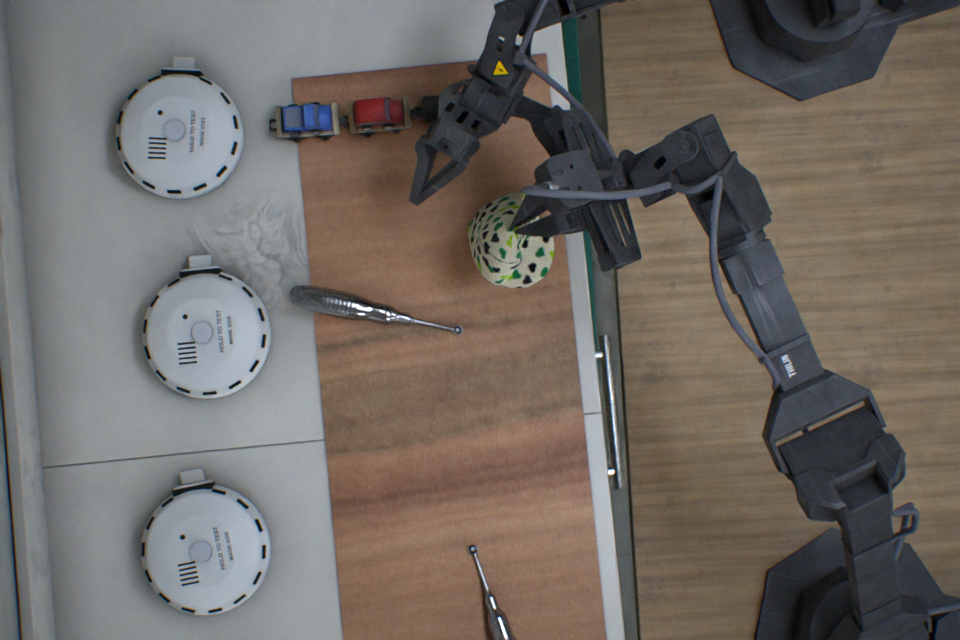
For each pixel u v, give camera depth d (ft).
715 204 4.645
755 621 5.945
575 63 8.282
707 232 4.809
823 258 6.035
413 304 5.671
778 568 5.929
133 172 5.618
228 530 5.490
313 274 5.681
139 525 5.630
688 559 5.962
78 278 5.691
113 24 5.752
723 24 6.068
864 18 5.823
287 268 5.688
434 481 5.629
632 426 5.997
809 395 4.813
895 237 6.039
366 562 5.611
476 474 5.629
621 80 6.086
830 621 5.678
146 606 5.611
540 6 4.980
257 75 5.736
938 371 6.004
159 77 5.635
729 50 6.061
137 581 5.617
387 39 5.742
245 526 5.508
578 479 5.626
